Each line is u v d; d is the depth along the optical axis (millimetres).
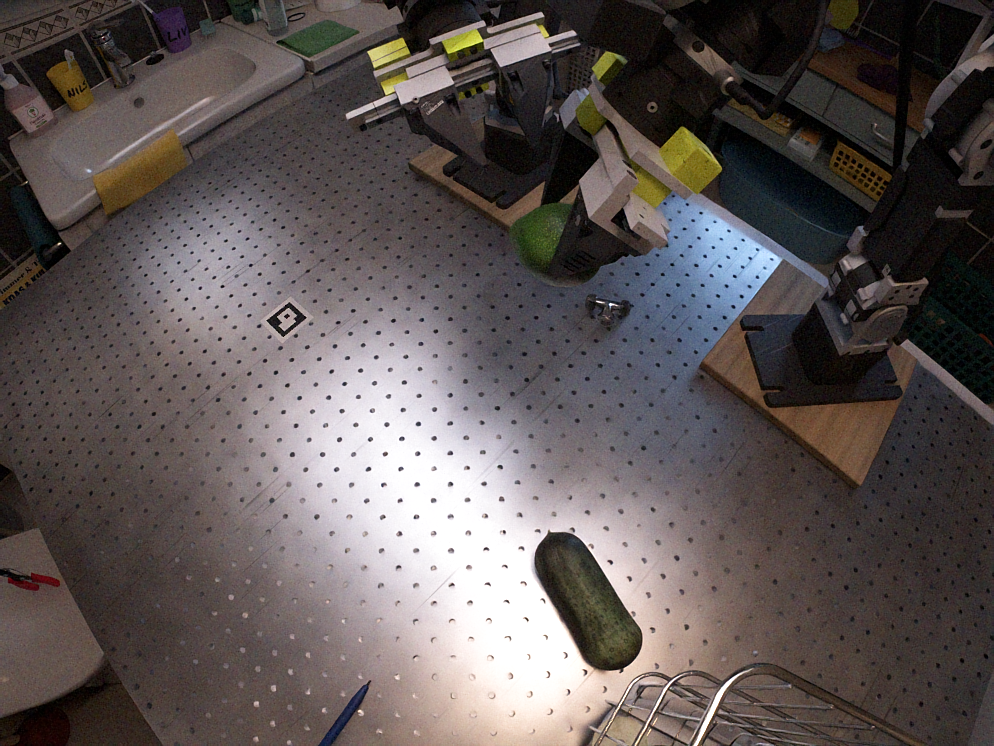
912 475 583
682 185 266
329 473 585
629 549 549
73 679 808
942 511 564
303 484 579
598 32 201
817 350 594
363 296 700
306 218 771
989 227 1451
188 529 550
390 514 565
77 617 859
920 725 446
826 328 576
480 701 478
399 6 398
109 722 1120
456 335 672
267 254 738
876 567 531
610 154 274
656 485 582
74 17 887
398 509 568
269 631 503
